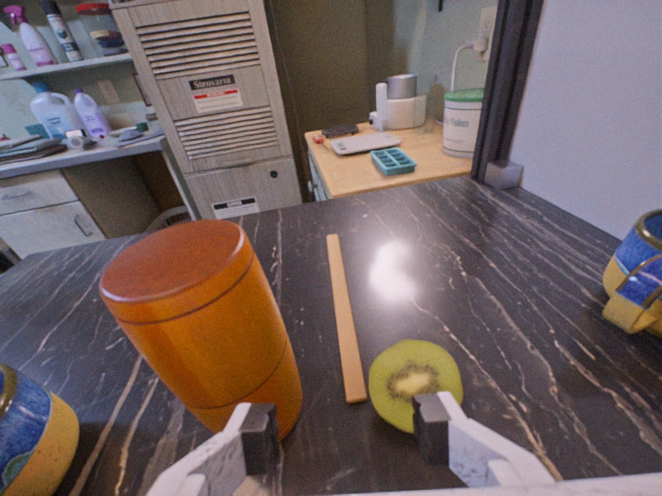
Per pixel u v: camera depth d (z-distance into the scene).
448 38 0.849
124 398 0.222
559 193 0.377
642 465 0.150
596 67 0.299
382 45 1.371
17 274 0.408
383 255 0.339
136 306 0.098
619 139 0.292
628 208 0.296
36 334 0.296
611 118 0.295
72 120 1.417
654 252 0.187
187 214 1.954
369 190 0.570
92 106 1.426
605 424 0.168
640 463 0.151
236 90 0.997
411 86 0.896
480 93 0.606
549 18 0.341
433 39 0.929
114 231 1.405
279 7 1.431
